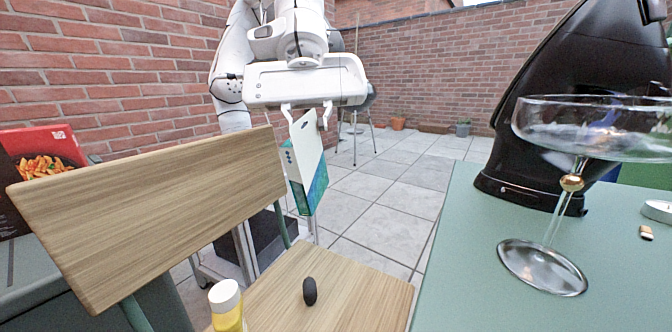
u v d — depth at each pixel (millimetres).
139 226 326
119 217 306
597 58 236
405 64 3751
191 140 1577
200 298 951
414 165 2360
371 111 4406
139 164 322
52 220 256
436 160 2488
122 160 307
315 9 352
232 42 711
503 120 320
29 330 349
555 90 266
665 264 215
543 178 299
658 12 208
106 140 1225
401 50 3716
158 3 1291
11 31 929
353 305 454
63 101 1077
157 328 506
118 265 307
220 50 719
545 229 267
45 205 251
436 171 2195
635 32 217
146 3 1249
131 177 315
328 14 2485
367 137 3537
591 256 226
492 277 205
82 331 401
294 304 458
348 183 1980
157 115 1388
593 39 237
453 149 2860
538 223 278
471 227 273
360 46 4114
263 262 890
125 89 1246
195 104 1555
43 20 986
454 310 176
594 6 237
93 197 284
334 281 509
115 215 302
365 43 4039
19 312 333
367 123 4546
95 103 1163
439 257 229
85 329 404
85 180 277
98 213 288
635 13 218
